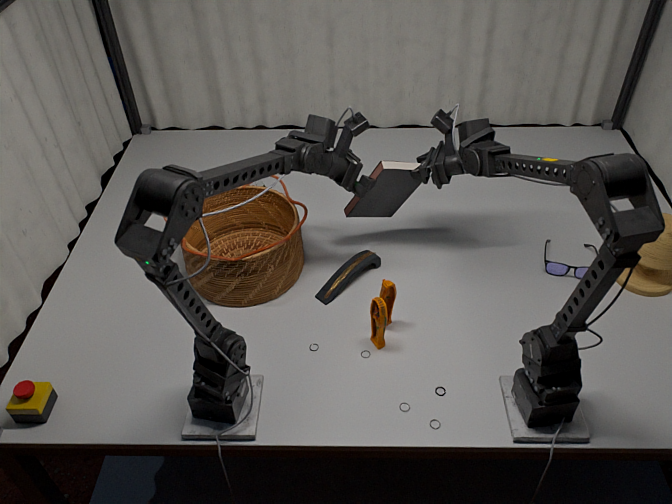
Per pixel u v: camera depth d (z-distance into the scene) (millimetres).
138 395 1271
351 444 1172
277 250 1387
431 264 1556
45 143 1528
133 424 1218
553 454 1193
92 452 1230
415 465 1778
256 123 2115
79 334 1404
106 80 1906
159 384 1291
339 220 1705
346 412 1227
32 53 1470
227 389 1139
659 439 1164
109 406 1252
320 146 1210
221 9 1838
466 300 1456
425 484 1733
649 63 1873
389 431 1191
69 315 1451
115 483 1758
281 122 2115
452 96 2015
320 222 1700
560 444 1161
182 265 1577
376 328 1326
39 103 1483
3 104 1349
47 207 1529
